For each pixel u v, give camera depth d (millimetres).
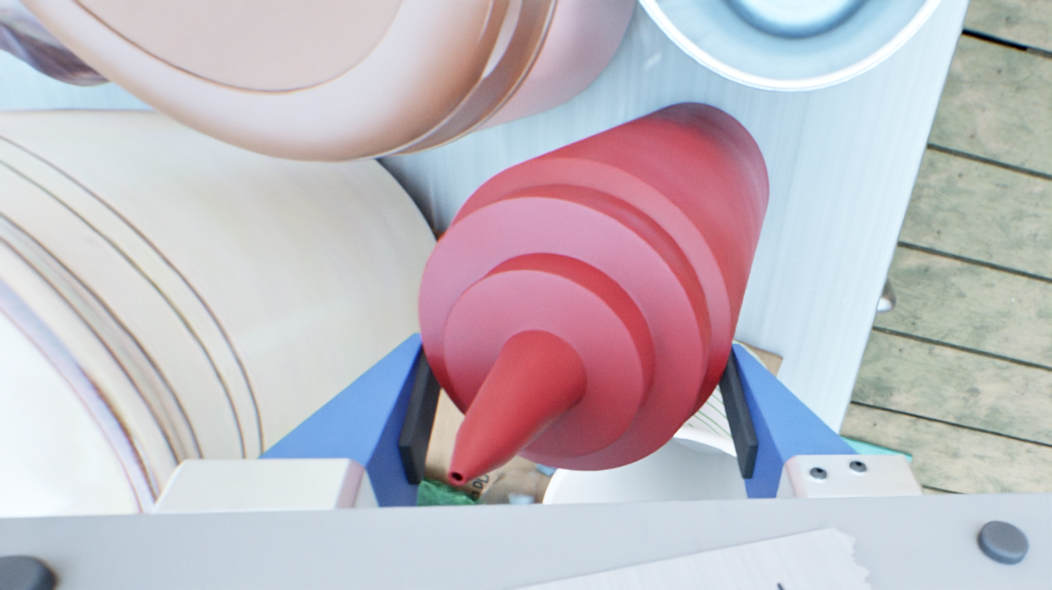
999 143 1020
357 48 122
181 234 165
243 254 177
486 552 69
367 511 70
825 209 256
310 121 129
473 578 66
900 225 259
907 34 148
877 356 1221
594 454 125
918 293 1154
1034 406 1264
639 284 107
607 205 105
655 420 121
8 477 141
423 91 127
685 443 303
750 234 168
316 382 199
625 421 111
